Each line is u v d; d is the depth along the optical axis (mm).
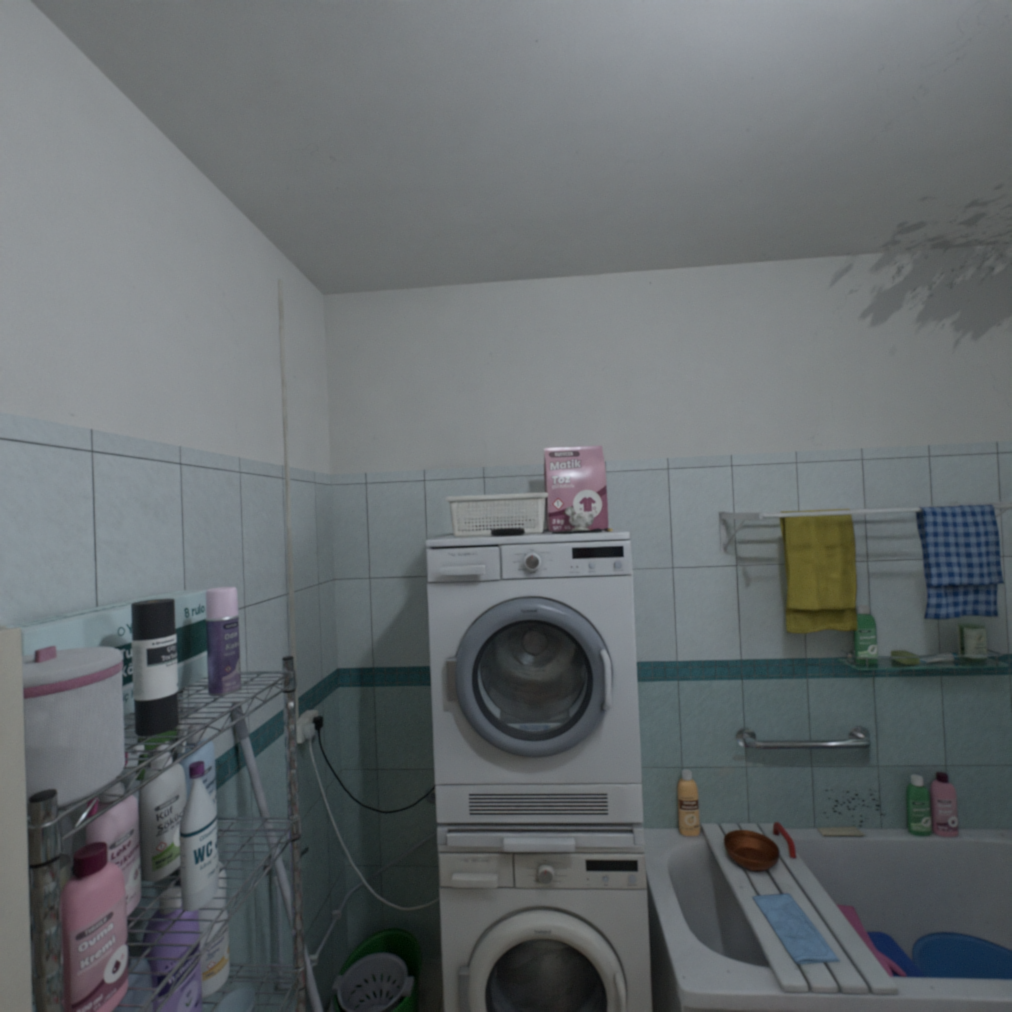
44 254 939
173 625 870
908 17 1038
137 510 1129
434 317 2147
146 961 932
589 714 1457
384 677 2146
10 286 876
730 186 1561
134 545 1117
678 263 2036
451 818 1531
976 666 1847
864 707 2007
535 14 999
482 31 1029
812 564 1833
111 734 682
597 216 1689
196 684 1194
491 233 1764
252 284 1631
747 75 1161
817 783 2016
